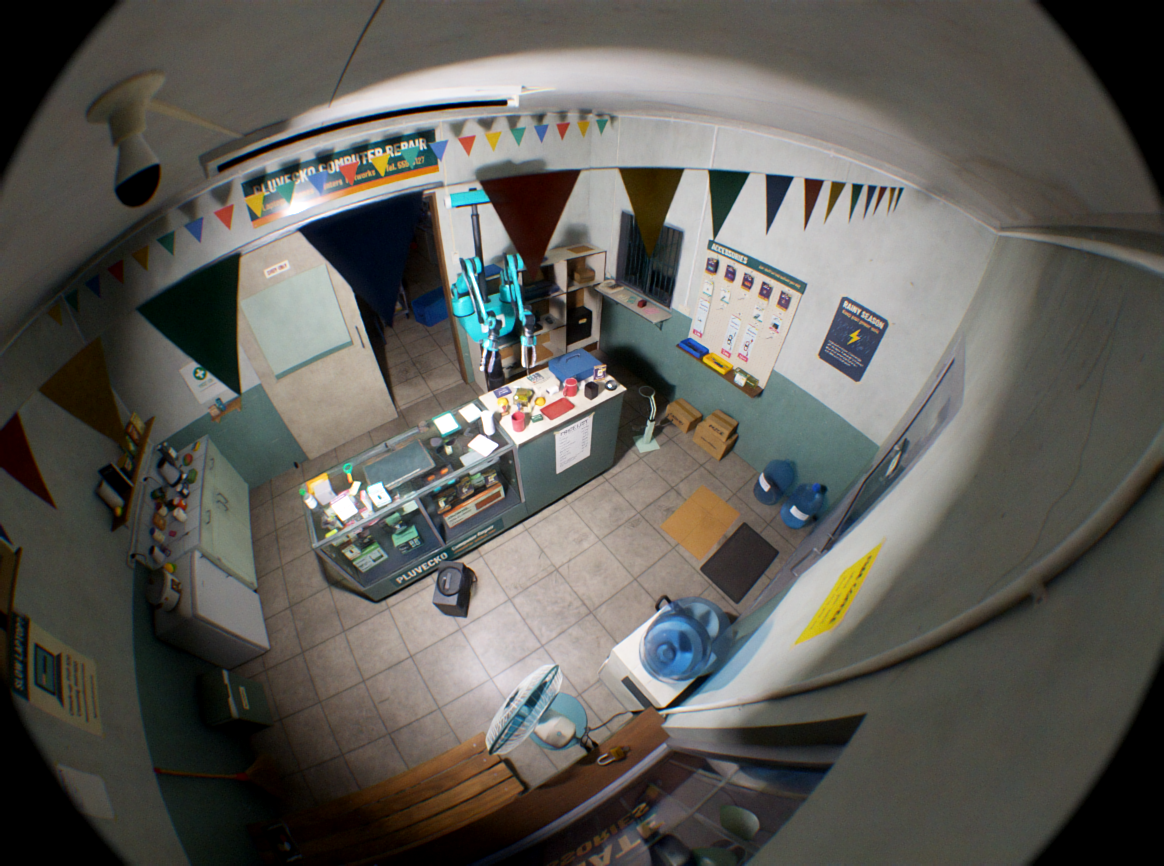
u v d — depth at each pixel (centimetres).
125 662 65.3
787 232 199.2
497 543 263.1
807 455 262.6
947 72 12.4
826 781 20.7
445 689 186.4
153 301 18.3
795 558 226.1
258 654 171.2
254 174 146.4
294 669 175.6
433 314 470.2
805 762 33.5
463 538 235.9
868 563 69.6
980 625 18.3
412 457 200.2
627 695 155.0
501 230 303.3
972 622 18.9
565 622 223.7
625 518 281.5
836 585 81.5
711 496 296.2
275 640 186.6
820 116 75.1
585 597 236.5
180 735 73.1
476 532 241.2
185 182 81.9
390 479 188.6
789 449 276.2
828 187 160.1
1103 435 9.4
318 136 154.4
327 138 165.3
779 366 253.9
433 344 446.3
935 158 53.8
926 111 27.0
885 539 69.4
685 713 98.8
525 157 267.7
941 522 44.1
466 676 194.0
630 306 331.1
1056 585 10.3
